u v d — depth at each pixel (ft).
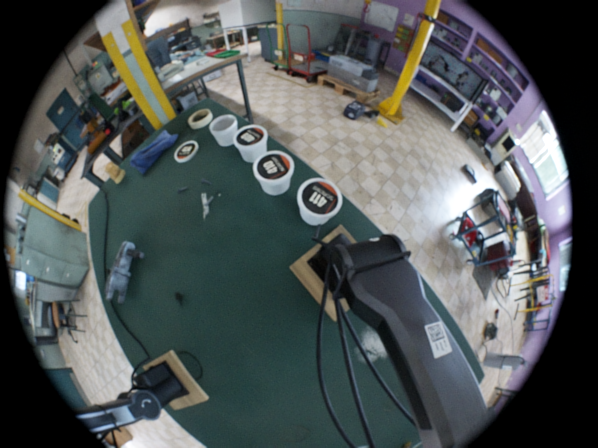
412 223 3.901
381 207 4.067
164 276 1.010
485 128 5.165
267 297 0.979
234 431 0.574
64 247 2.284
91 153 1.613
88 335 2.376
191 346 0.844
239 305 0.959
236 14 4.487
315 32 5.948
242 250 1.082
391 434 0.461
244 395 0.728
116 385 1.851
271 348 0.864
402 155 4.771
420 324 0.292
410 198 4.172
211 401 0.685
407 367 0.235
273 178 1.028
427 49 4.262
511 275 2.866
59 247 2.010
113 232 1.131
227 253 1.075
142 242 1.099
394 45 6.033
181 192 1.252
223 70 7.739
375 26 5.452
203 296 0.973
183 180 1.295
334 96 5.984
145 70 1.005
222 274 1.027
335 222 1.143
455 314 2.893
